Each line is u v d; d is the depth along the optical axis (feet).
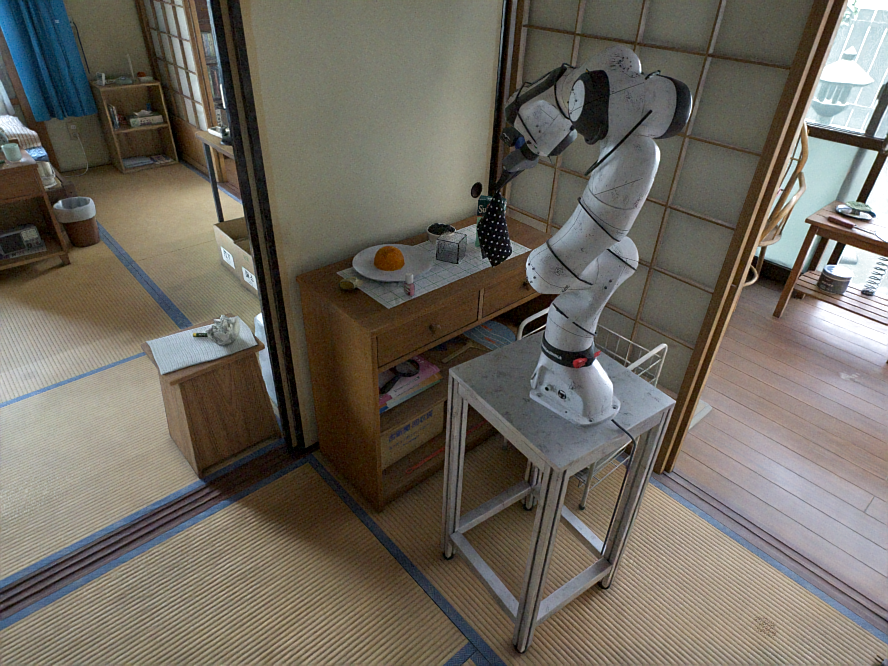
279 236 5.671
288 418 7.004
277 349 6.415
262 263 5.789
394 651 5.327
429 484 6.968
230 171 15.761
